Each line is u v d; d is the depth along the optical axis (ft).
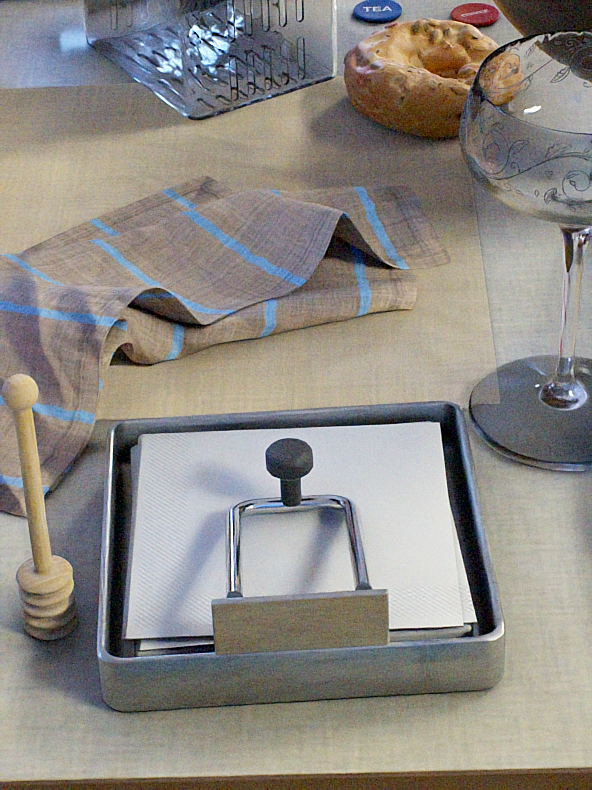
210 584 2.402
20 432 2.287
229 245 3.091
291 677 2.308
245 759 2.270
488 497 2.631
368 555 2.434
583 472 2.665
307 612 2.251
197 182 3.308
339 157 3.366
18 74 3.673
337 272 3.063
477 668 2.313
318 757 2.268
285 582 2.400
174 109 3.527
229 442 2.627
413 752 2.268
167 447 2.624
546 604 2.459
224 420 2.657
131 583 2.409
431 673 2.314
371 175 3.313
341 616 2.257
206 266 3.076
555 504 2.614
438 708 2.323
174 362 2.901
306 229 3.037
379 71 3.395
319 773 2.251
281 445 2.457
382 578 2.399
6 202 3.291
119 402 2.827
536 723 2.297
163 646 2.329
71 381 2.768
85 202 3.280
